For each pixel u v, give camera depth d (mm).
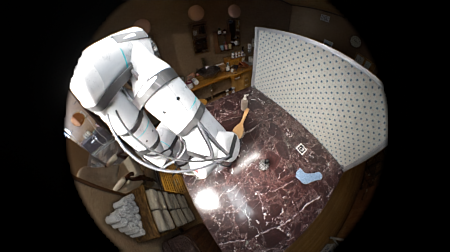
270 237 417
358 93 343
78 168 605
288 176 644
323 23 1265
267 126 918
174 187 1468
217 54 1905
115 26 595
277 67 856
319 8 1025
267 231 445
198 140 263
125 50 110
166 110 189
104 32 533
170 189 1408
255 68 1104
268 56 871
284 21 1915
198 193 622
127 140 220
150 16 819
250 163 733
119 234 289
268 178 655
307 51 535
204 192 626
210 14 1242
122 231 308
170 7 871
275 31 629
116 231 285
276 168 691
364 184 891
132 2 502
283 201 548
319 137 765
